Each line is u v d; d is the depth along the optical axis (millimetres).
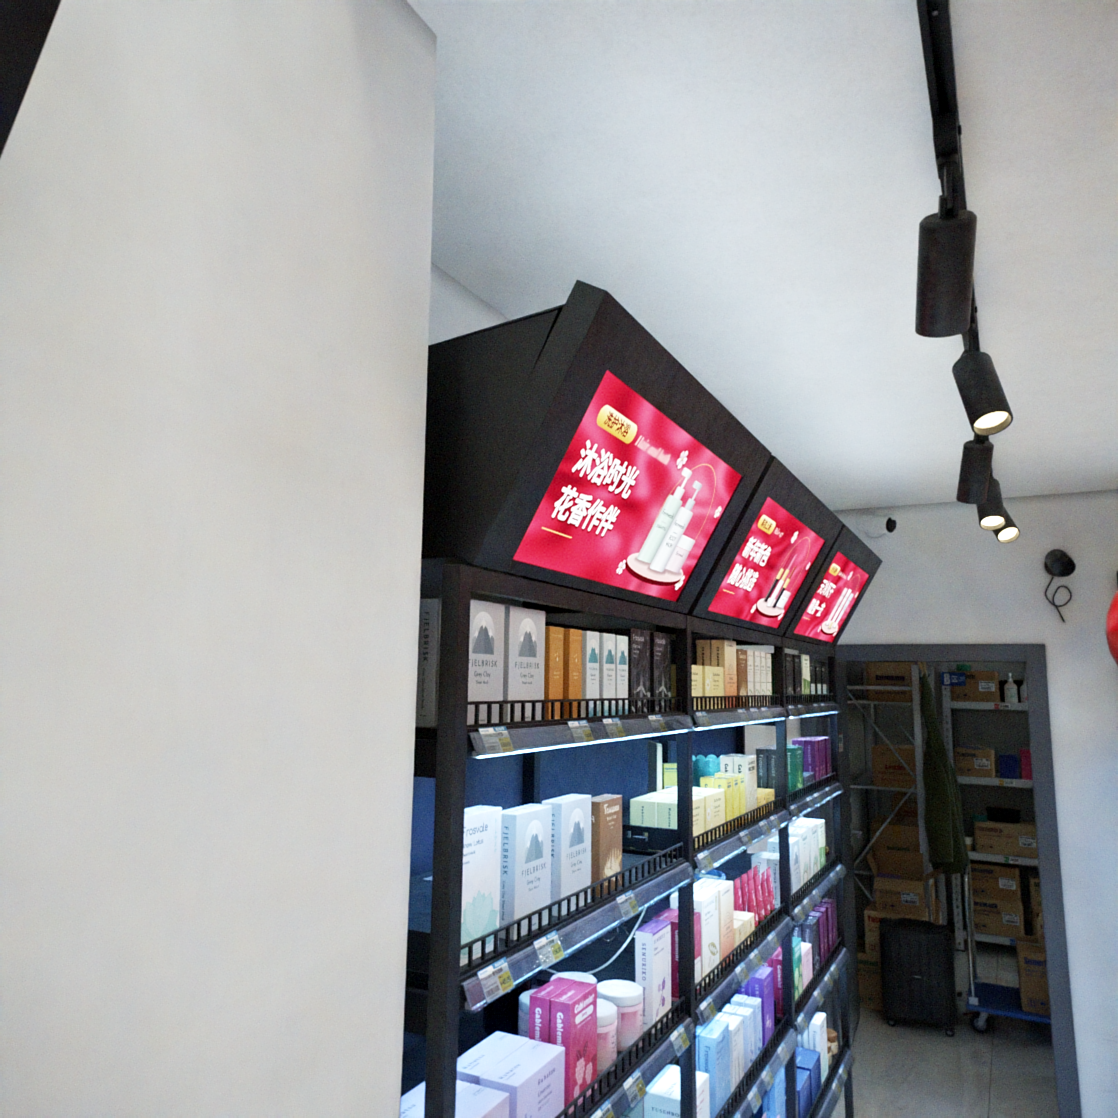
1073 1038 3706
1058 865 3797
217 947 814
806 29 1198
